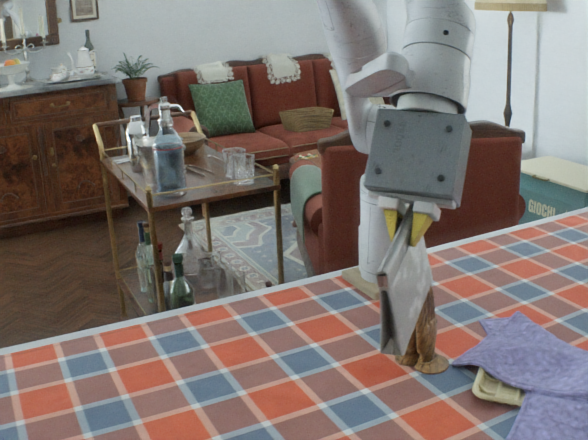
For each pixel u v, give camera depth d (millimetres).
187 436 856
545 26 3894
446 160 595
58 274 3459
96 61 4423
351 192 2388
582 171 3578
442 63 605
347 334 1108
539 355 965
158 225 4156
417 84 606
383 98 5182
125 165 2441
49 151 3968
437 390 937
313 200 2546
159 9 4519
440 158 598
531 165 3726
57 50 4280
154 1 4486
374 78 601
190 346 1086
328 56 5096
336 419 884
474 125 2375
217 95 4480
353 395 937
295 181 2862
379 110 631
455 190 596
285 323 1153
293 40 5050
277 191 2119
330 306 1209
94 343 1100
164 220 4244
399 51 5305
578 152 3863
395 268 577
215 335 1120
